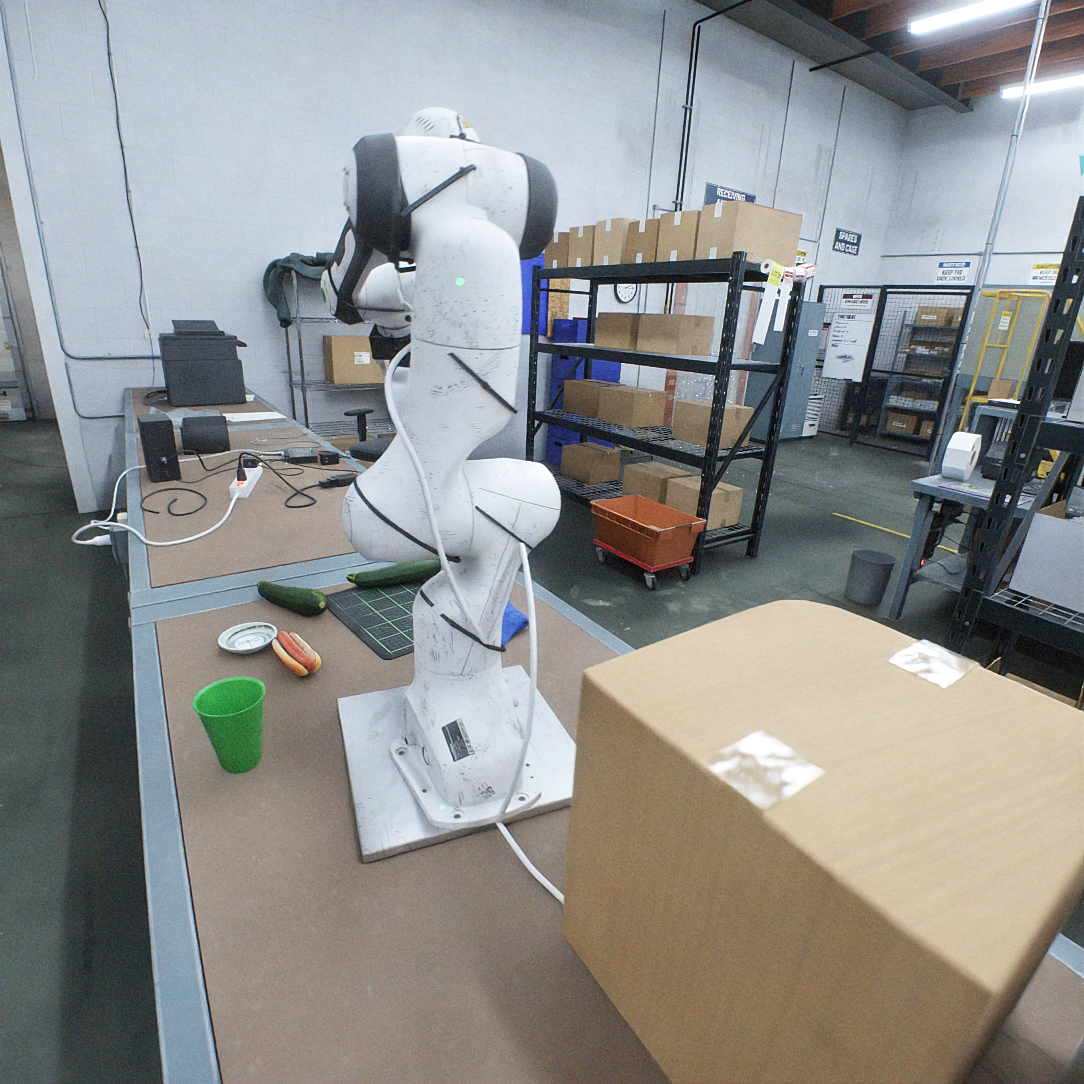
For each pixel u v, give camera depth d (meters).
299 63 4.063
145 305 4.039
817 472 6.459
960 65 6.648
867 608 3.309
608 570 3.660
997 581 1.866
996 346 5.116
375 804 0.693
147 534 1.502
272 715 0.859
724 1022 0.384
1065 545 1.674
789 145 6.947
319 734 0.826
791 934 0.324
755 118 6.523
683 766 0.377
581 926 0.526
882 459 7.329
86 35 3.402
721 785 0.353
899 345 8.724
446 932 0.565
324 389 4.911
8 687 2.274
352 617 1.141
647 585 3.422
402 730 0.781
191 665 0.966
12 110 3.326
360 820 0.669
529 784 0.723
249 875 0.611
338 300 0.891
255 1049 0.460
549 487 0.689
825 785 0.351
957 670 0.476
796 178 7.190
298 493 1.890
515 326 0.567
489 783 0.683
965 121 7.490
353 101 4.331
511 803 0.693
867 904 0.281
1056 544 1.692
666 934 0.422
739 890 0.353
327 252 4.254
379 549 0.618
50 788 1.811
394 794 0.709
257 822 0.676
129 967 1.323
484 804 0.687
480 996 0.510
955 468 2.945
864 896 0.283
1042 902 0.277
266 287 4.322
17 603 2.914
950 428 5.868
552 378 6.045
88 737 2.041
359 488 0.613
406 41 4.387
